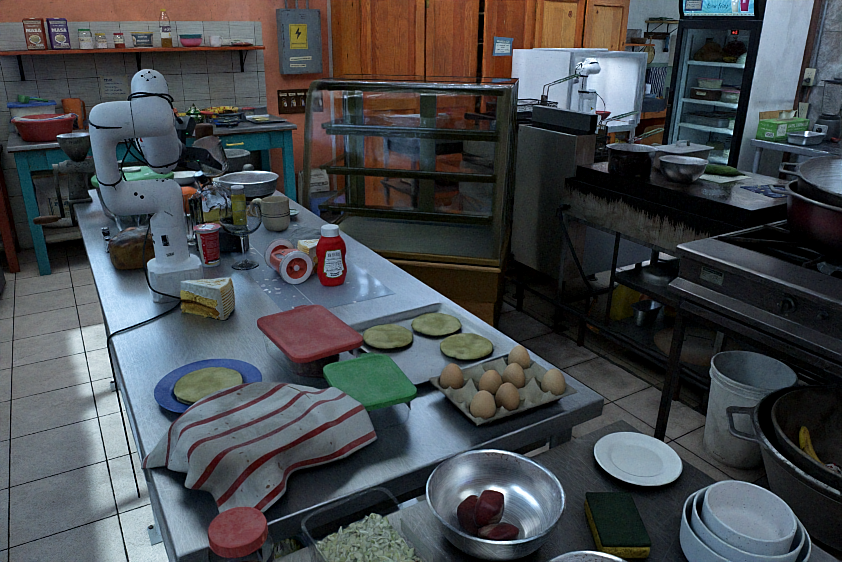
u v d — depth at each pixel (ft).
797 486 5.722
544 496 2.835
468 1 17.052
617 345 10.719
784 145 12.664
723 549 2.429
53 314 11.610
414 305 4.946
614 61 18.198
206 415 3.066
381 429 3.407
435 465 3.163
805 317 5.950
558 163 10.720
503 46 17.875
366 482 3.003
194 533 2.674
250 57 16.394
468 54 17.603
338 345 3.777
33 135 12.677
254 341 4.346
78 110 14.239
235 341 4.343
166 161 5.052
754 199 8.292
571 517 2.887
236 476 2.787
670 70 24.663
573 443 3.414
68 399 8.942
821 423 6.818
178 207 4.885
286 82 17.099
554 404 3.652
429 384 3.847
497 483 2.973
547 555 2.673
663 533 2.792
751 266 6.342
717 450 7.745
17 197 14.671
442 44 17.054
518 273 12.417
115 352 4.178
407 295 5.130
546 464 3.246
